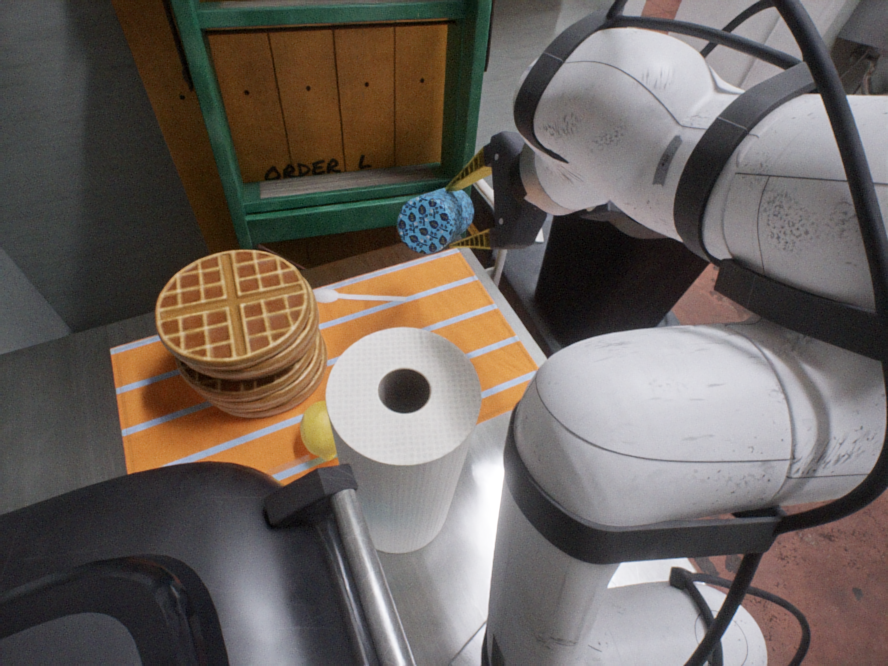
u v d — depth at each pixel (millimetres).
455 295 833
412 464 368
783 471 186
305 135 891
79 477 617
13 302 1113
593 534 187
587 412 185
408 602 564
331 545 434
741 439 181
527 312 1466
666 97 251
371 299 811
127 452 638
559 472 191
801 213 183
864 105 181
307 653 295
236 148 875
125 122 1064
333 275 840
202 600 291
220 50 752
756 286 208
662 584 337
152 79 757
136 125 1077
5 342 1019
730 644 299
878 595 1436
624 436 179
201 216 959
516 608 240
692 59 256
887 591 1445
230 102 814
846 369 185
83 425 656
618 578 596
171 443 650
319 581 328
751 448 182
